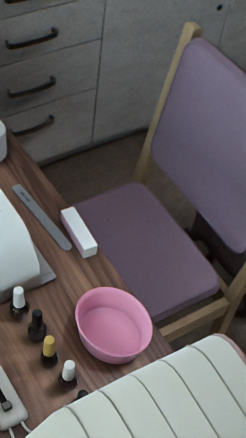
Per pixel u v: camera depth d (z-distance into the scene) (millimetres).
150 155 1366
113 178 1999
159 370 677
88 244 942
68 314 922
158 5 1462
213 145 1099
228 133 1046
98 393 677
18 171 1038
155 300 1275
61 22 1391
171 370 672
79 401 680
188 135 1155
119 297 893
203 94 1056
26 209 1003
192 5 1509
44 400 868
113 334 905
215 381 664
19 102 1608
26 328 913
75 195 1968
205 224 1633
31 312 924
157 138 1267
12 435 837
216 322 1471
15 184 1025
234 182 1100
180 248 1326
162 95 1210
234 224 1167
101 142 2054
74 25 1419
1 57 1420
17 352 898
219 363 673
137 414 650
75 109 1743
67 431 646
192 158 1180
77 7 1363
